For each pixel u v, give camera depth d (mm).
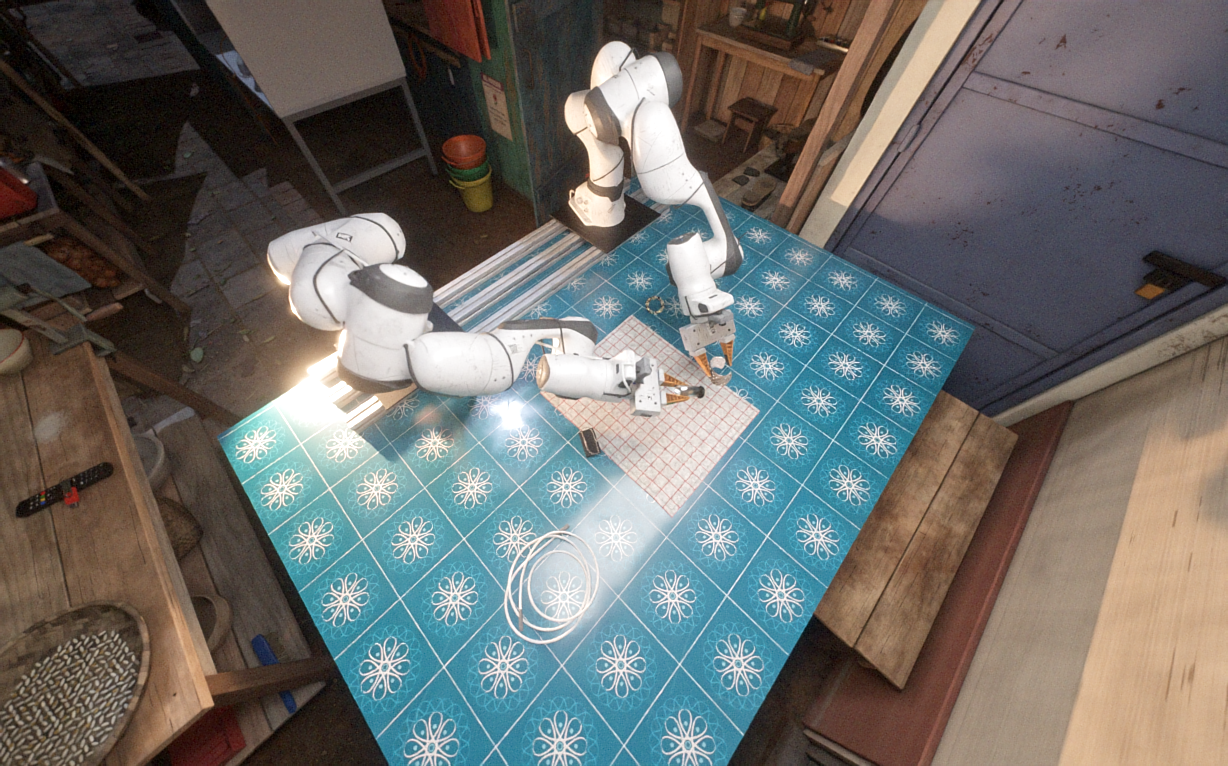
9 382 1162
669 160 782
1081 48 987
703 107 3606
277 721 1174
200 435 1669
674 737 682
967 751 845
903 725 996
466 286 1226
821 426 1000
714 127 3425
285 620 1312
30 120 2168
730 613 781
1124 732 660
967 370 1639
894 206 1480
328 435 985
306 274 571
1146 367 1203
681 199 836
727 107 3449
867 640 1105
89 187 2568
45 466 1025
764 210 1869
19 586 876
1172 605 731
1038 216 1219
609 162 1176
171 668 798
